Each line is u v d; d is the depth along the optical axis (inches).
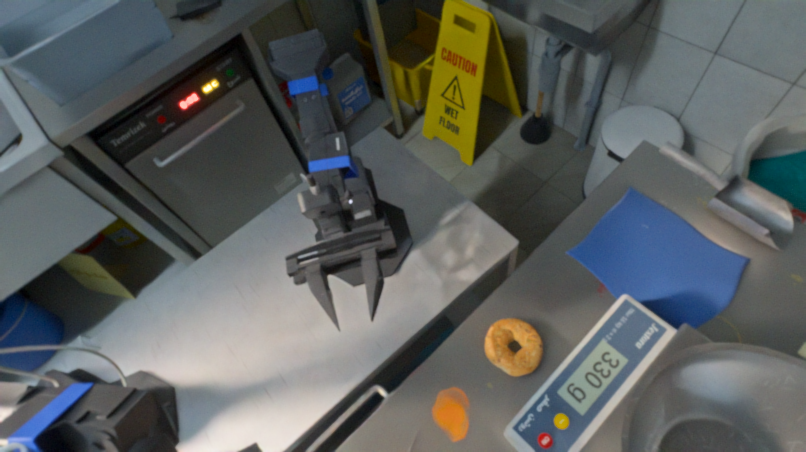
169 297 38.53
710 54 50.92
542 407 23.51
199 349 35.72
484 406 26.50
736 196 30.38
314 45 30.66
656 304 27.92
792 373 18.65
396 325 34.34
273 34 78.30
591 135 73.81
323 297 22.47
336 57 91.02
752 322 26.66
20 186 42.90
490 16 59.49
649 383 19.01
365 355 33.53
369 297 22.28
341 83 70.71
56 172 46.04
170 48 46.58
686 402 21.02
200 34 47.05
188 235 61.41
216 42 47.30
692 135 59.61
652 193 31.85
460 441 25.76
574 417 23.06
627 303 25.54
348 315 35.31
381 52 65.97
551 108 76.78
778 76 47.36
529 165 75.33
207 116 53.94
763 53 46.96
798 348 25.66
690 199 31.18
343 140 27.48
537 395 23.90
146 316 37.93
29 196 43.95
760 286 27.62
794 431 19.48
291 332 35.30
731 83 51.30
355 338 34.30
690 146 60.88
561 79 70.53
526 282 29.94
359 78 72.73
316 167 27.04
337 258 23.78
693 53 52.26
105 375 35.79
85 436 15.60
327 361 33.72
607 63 60.05
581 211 31.96
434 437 26.07
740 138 54.86
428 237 37.74
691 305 27.55
